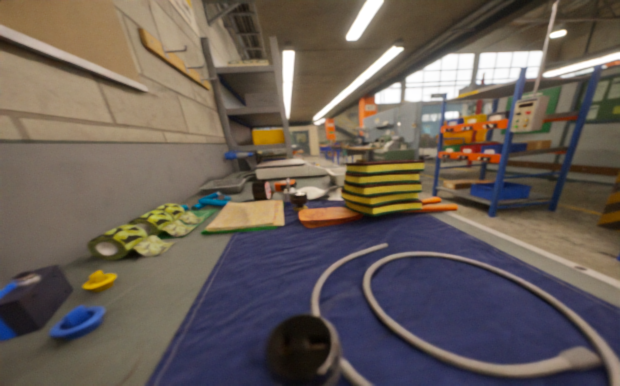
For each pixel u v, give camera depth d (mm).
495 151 2055
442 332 178
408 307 206
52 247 321
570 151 2016
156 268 308
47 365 173
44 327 213
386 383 144
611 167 2787
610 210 1748
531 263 262
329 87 5438
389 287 235
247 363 163
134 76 574
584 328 168
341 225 416
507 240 321
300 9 2194
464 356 157
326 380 113
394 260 286
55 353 184
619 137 2704
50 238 320
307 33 2684
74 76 420
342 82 5053
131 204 490
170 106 771
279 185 746
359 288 237
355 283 245
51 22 375
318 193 677
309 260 300
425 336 175
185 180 758
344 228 401
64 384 158
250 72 1311
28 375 166
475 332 176
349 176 417
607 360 144
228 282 263
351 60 3694
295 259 305
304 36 2755
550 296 201
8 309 195
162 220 420
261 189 610
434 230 367
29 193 303
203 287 257
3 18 307
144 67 651
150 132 633
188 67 916
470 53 15450
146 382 156
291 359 117
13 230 280
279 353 121
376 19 2473
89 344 190
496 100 2632
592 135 2938
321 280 246
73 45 410
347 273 265
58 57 375
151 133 637
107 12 511
